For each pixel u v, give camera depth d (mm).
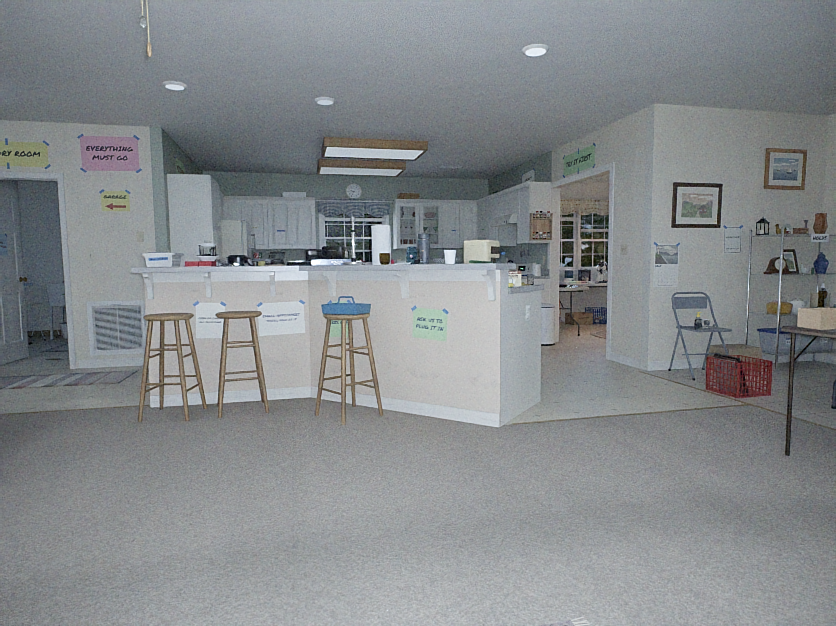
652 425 3564
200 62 4020
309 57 3947
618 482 2639
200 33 3525
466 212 9206
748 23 3462
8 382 5120
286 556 1994
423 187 9327
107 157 5750
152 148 5842
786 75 4432
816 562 1918
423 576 1856
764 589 1762
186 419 3771
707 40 3719
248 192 8685
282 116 5477
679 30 3555
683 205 5317
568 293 10118
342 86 4587
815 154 5646
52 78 4323
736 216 5488
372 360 3829
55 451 3176
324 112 5352
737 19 3404
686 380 4926
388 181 9181
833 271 5639
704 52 3930
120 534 2173
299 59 3982
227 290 4231
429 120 5686
